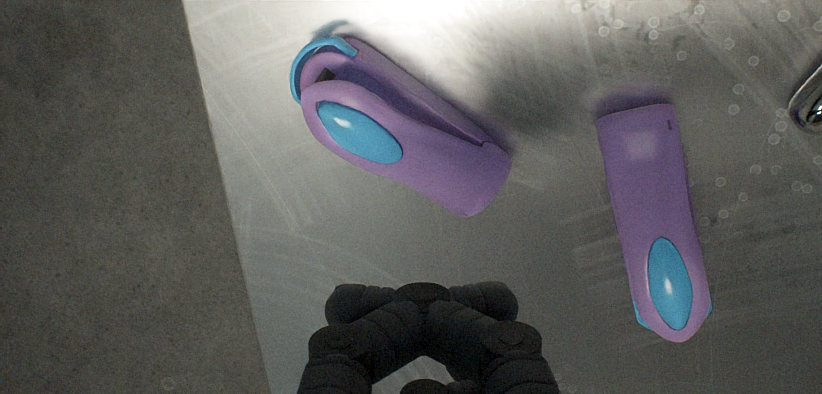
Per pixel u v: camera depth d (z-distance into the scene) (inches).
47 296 60.16
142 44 52.76
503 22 17.76
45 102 54.94
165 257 57.87
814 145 17.86
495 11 17.70
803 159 17.99
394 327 10.44
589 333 20.04
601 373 20.38
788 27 17.10
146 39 52.61
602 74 17.89
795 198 18.31
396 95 17.61
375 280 20.25
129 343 60.71
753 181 18.29
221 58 18.79
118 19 52.38
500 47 17.95
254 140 19.38
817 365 19.61
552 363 20.45
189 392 61.56
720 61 17.50
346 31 18.24
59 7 52.58
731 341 19.67
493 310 11.00
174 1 51.55
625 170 17.13
